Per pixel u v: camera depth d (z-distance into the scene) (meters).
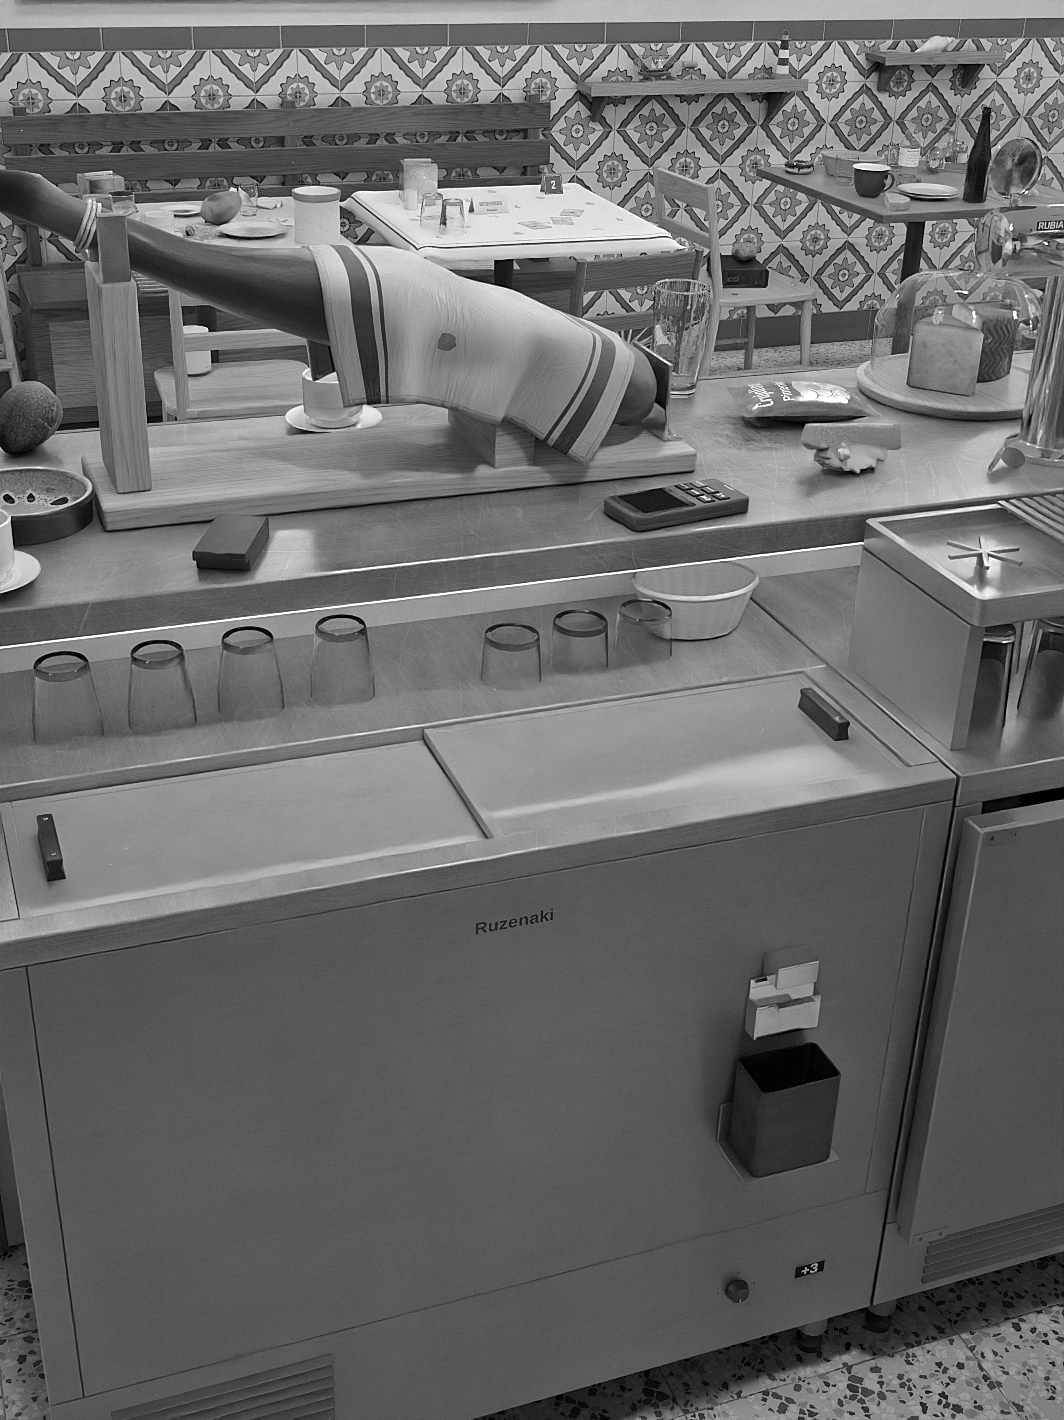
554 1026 1.777
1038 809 1.857
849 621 2.165
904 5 6.119
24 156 5.278
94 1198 1.668
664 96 5.959
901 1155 2.066
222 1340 1.812
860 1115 2.007
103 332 1.799
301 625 2.094
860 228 6.457
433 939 1.671
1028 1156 2.079
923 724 1.909
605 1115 1.861
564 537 1.881
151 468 1.961
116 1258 1.711
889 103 6.269
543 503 1.973
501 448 1.982
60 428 5.360
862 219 6.443
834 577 2.291
